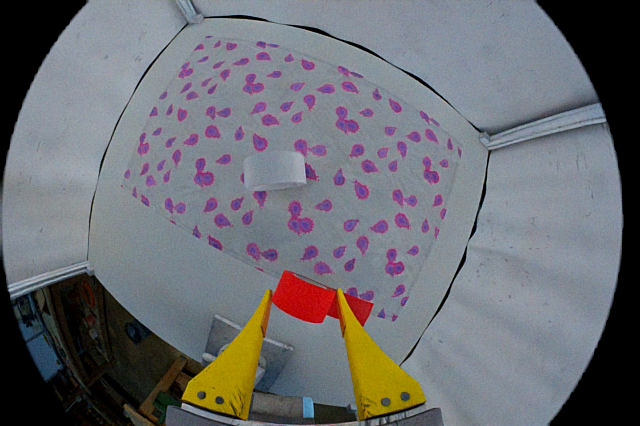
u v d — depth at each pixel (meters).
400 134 0.388
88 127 0.225
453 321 0.357
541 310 0.135
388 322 0.413
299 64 0.364
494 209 0.360
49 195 0.141
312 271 0.393
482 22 0.107
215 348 0.377
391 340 0.417
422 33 0.231
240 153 0.370
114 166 0.344
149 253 0.368
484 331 0.253
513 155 0.307
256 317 0.114
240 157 0.371
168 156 0.358
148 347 1.165
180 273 0.376
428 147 0.394
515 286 0.229
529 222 0.231
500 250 0.297
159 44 0.297
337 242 0.392
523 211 0.258
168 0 0.172
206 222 0.374
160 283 0.374
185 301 0.380
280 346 0.385
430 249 0.408
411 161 0.393
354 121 0.380
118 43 0.153
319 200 0.385
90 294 0.885
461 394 0.198
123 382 1.157
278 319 0.395
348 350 0.095
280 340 0.399
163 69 0.336
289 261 0.389
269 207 0.380
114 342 1.130
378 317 0.410
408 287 0.409
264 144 0.372
